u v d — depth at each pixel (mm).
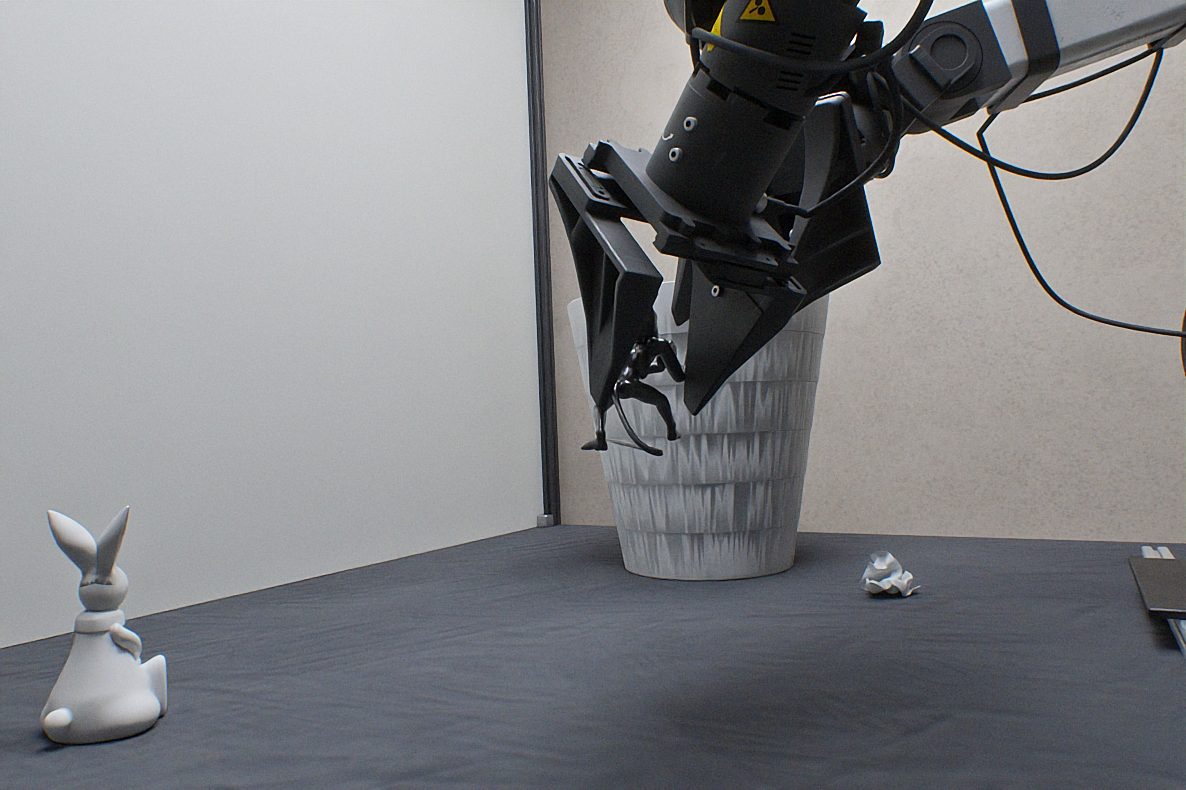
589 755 378
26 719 459
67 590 666
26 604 639
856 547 936
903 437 1123
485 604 713
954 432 1089
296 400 875
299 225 892
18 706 483
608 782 348
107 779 372
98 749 409
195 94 792
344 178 952
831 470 1175
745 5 339
